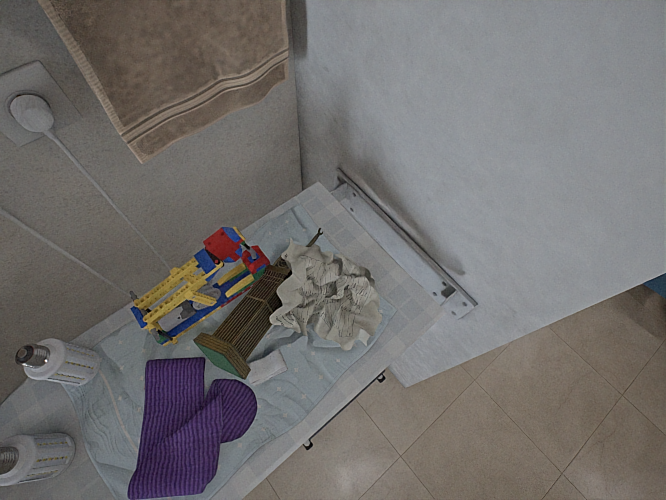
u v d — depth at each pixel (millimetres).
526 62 333
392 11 419
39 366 436
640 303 1551
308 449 1254
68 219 584
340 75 567
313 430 497
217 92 514
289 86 693
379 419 1321
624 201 335
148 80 433
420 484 1236
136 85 430
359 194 725
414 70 443
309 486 1224
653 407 1368
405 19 411
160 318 465
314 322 552
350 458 1264
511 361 1427
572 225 394
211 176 731
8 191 491
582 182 357
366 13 451
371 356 540
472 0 339
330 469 1247
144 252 764
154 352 532
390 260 610
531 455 1285
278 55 539
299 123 779
